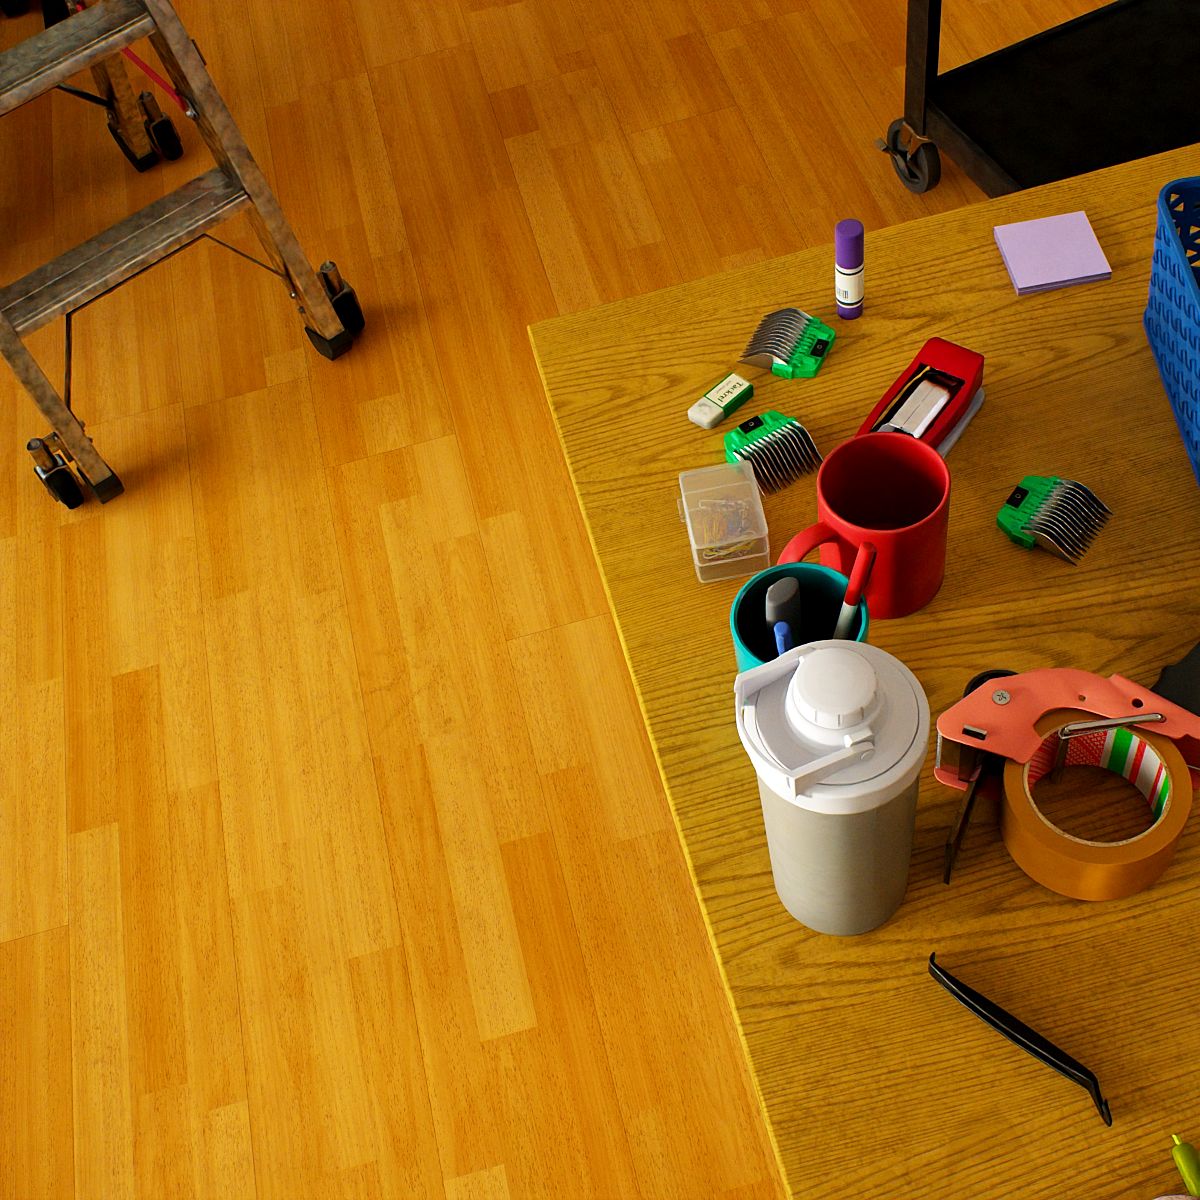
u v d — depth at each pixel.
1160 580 0.962
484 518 2.028
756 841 0.897
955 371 1.033
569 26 2.657
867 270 1.163
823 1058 0.817
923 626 0.968
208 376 2.268
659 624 0.998
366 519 2.057
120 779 1.868
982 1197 0.765
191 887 1.765
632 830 1.726
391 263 2.358
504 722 1.835
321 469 2.123
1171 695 0.866
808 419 1.083
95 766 1.884
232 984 1.686
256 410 2.211
